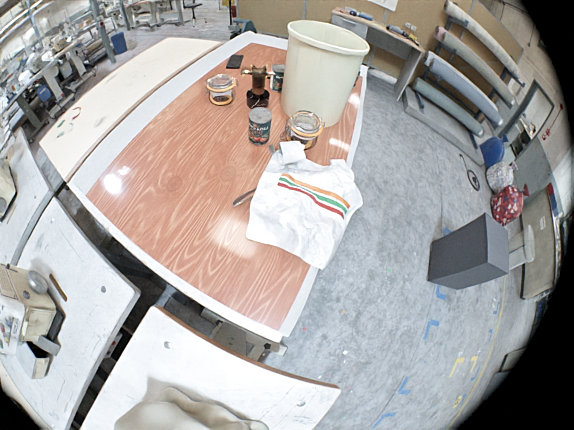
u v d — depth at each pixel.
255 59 0.940
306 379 0.321
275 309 0.393
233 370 0.328
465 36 1.034
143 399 0.246
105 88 0.902
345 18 1.667
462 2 0.686
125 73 0.973
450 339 0.674
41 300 0.283
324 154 0.617
